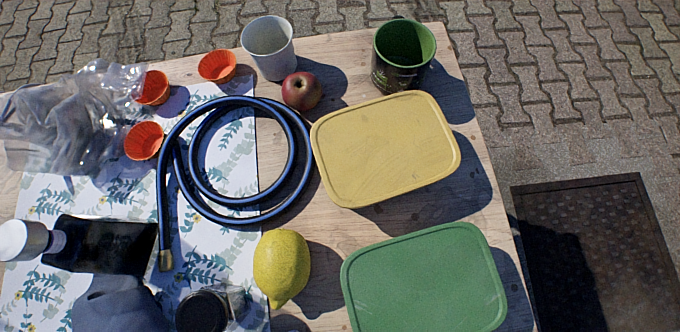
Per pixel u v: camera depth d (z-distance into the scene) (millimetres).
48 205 425
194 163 430
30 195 430
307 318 375
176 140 445
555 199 1185
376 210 420
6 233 236
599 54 1424
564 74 1384
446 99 475
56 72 1440
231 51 513
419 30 423
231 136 457
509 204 1182
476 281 323
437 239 340
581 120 1303
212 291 314
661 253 1100
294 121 452
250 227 412
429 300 318
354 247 404
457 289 321
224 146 452
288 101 431
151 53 1460
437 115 390
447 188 428
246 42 436
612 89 1352
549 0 1542
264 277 329
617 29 1477
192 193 417
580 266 1095
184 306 302
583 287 1069
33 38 1525
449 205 420
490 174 434
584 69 1394
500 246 400
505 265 391
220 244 405
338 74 493
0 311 374
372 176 365
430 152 374
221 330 295
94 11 1576
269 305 380
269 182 435
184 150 451
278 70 460
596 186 1199
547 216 1163
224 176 436
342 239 408
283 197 428
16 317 371
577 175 1215
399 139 380
